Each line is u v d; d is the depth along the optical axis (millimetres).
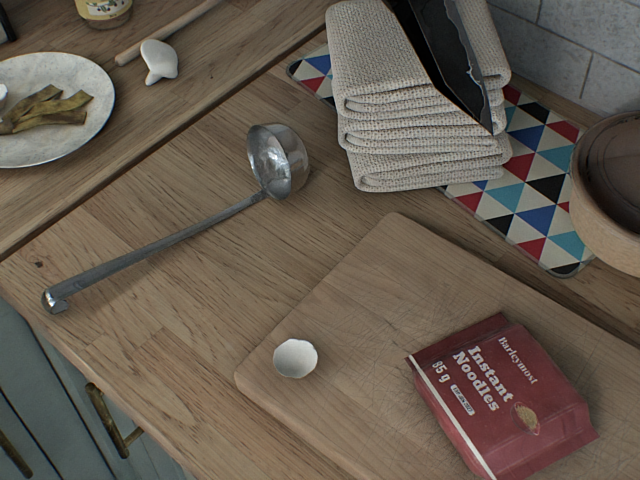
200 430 732
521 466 664
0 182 928
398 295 789
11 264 855
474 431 666
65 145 942
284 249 856
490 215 872
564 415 674
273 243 861
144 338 794
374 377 735
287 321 775
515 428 665
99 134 971
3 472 1143
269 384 734
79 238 874
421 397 709
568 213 871
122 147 956
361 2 897
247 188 911
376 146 853
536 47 974
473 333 742
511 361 703
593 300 805
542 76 995
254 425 734
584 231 831
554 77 983
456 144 850
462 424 671
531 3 940
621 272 825
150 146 956
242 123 975
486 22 840
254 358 751
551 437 673
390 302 785
